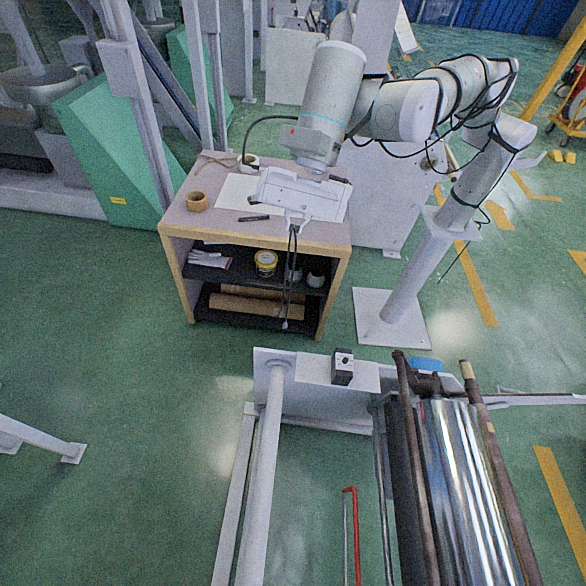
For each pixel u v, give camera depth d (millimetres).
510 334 1896
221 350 1693
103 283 1941
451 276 2194
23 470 1275
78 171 2136
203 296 1828
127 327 1747
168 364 1619
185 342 1710
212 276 1462
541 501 1328
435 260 1425
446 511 704
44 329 1703
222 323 1807
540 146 3788
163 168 1752
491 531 661
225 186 1399
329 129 543
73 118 1672
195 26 1953
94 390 1506
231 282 1448
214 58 2462
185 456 1348
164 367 1607
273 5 4588
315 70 526
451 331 1881
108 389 1514
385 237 2218
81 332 1707
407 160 1758
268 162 1570
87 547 1135
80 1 2736
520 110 4603
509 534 671
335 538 1200
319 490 1299
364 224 2149
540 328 1942
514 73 675
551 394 921
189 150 3128
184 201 1306
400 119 525
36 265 2000
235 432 1425
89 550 1130
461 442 776
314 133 525
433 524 711
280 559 1149
